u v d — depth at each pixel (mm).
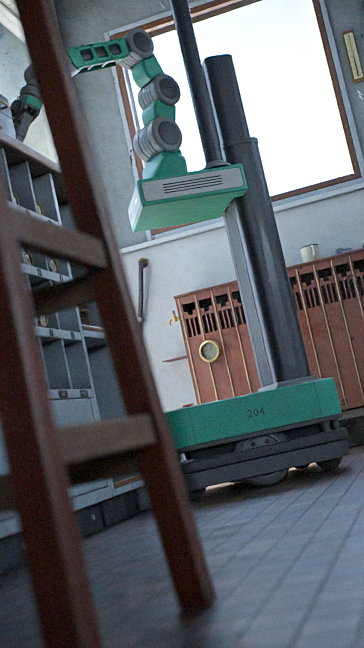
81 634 650
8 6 3403
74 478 989
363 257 3302
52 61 988
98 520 2144
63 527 667
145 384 959
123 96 3765
